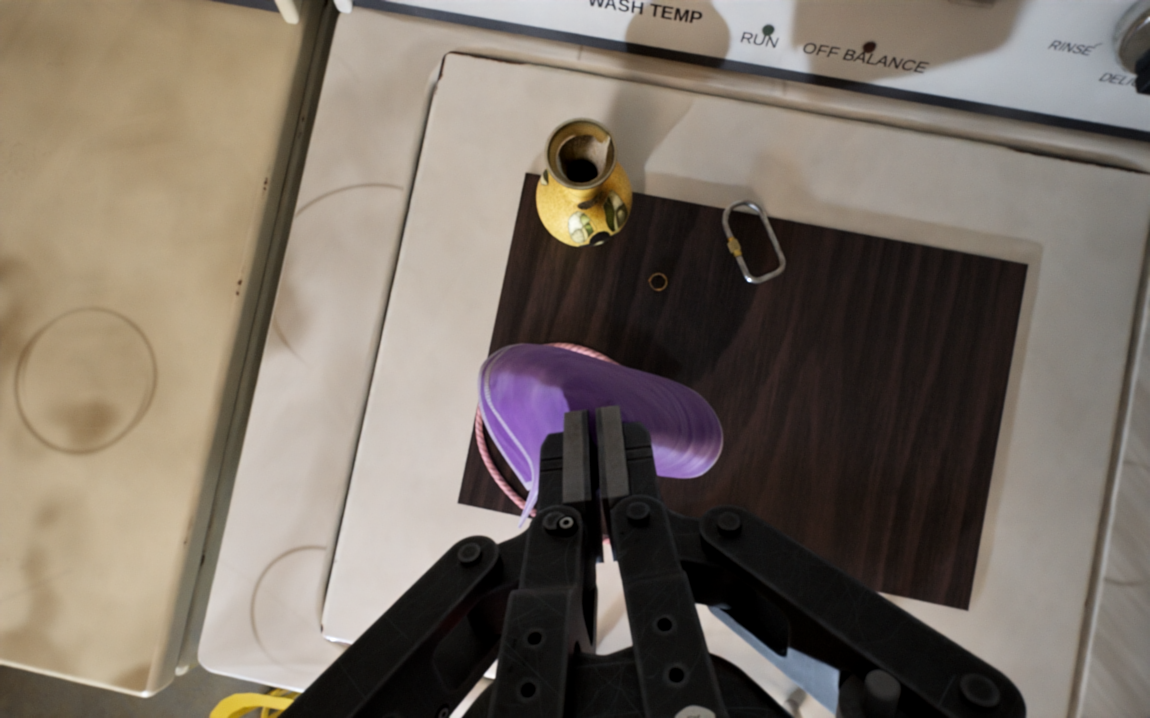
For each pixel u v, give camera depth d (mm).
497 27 449
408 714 116
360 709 106
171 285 452
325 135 453
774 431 426
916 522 419
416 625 118
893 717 97
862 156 435
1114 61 381
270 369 446
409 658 113
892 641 101
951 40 389
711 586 128
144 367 450
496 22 445
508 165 445
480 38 452
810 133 438
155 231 455
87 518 447
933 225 431
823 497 422
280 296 449
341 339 445
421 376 441
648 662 99
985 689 91
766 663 422
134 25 463
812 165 437
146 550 444
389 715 112
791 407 426
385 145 451
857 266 429
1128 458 419
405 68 453
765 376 428
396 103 452
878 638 101
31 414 452
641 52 444
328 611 436
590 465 151
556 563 125
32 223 459
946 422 421
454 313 442
